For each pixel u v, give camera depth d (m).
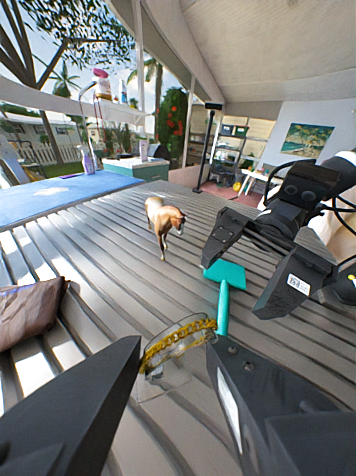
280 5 0.946
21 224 0.345
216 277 0.246
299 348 0.172
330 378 0.144
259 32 1.118
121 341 0.075
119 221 0.402
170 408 0.116
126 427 0.102
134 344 0.072
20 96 0.485
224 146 3.434
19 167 0.583
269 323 0.203
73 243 0.313
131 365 0.062
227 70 1.752
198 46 1.324
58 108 0.613
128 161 0.989
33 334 0.133
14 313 0.144
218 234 0.139
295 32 1.109
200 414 0.120
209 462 0.094
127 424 0.104
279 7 0.955
